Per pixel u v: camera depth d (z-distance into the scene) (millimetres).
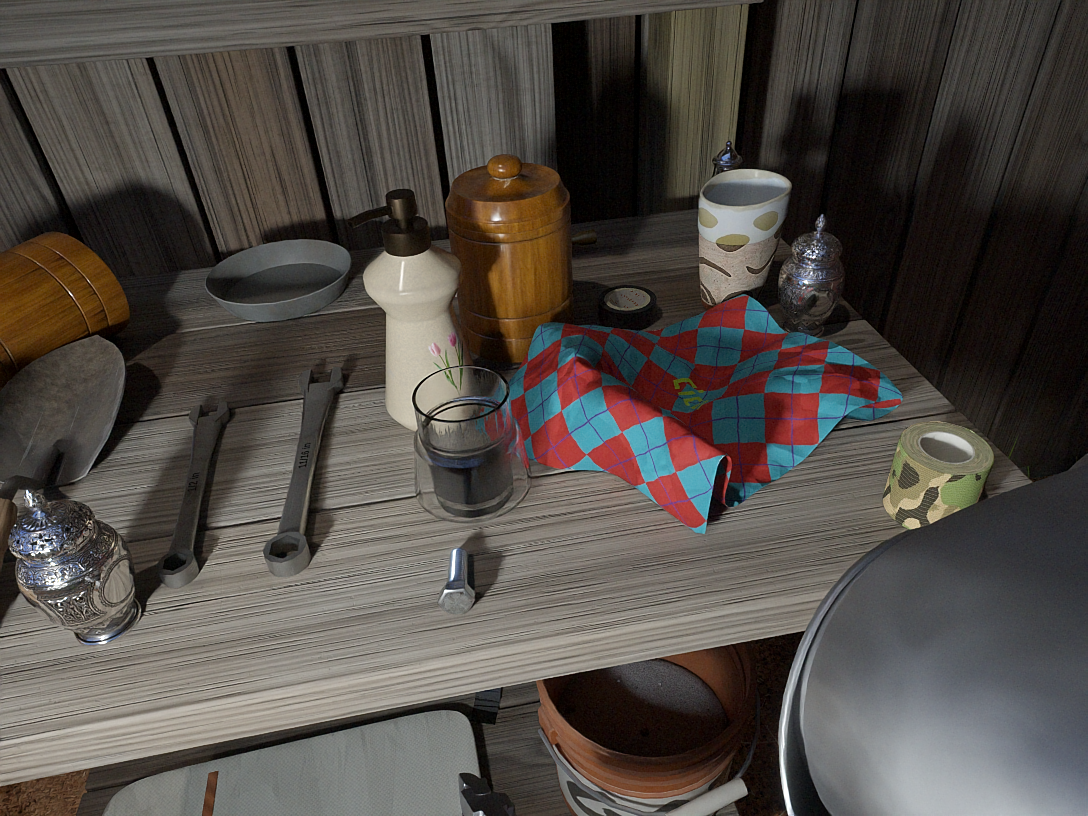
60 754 407
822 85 1102
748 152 1140
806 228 1233
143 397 637
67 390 609
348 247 940
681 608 439
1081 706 105
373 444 572
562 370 543
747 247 637
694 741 925
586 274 772
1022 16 1096
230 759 1004
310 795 963
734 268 650
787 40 1056
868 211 1235
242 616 451
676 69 884
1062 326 1454
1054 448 1655
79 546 403
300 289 768
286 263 815
